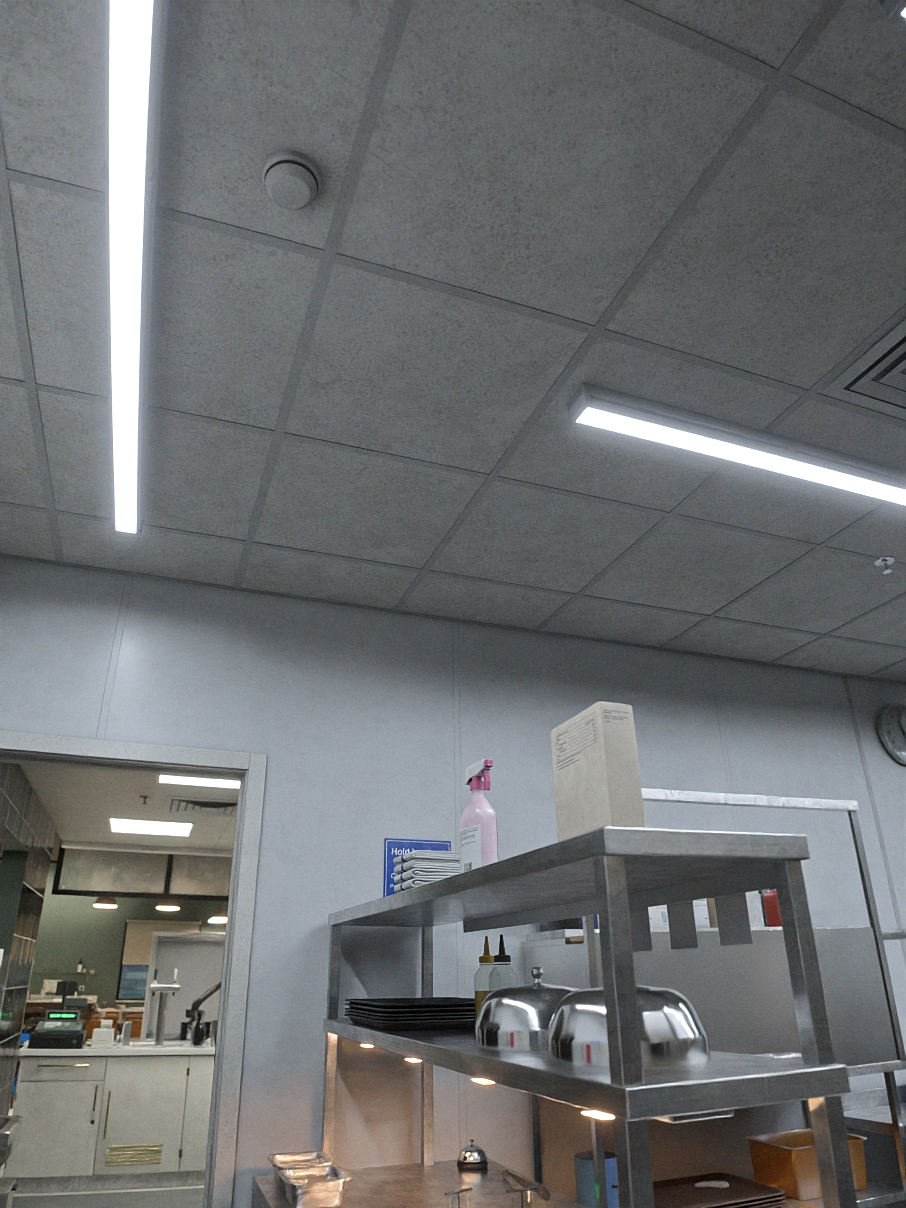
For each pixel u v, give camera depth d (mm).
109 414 1939
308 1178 1884
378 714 2820
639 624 3155
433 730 2868
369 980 2430
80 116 1246
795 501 2339
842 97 1230
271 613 2839
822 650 3442
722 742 3307
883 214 1432
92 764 2456
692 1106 891
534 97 1237
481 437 2049
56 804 4952
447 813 2753
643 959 2284
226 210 1420
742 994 2346
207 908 15008
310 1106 2224
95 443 2044
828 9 1104
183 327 1682
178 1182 5253
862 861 2712
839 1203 915
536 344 1746
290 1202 1773
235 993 2272
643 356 1782
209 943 8627
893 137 1288
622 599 2943
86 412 1929
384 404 1925
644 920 1461
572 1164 2399
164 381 1835
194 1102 5458
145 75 1130
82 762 2448
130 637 2622
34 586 2578
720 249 1511
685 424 1931
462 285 1592
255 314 1653
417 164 1345
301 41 1152
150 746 2484
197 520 2400
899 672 3721
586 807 1319
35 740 2370
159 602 2708
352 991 2399
